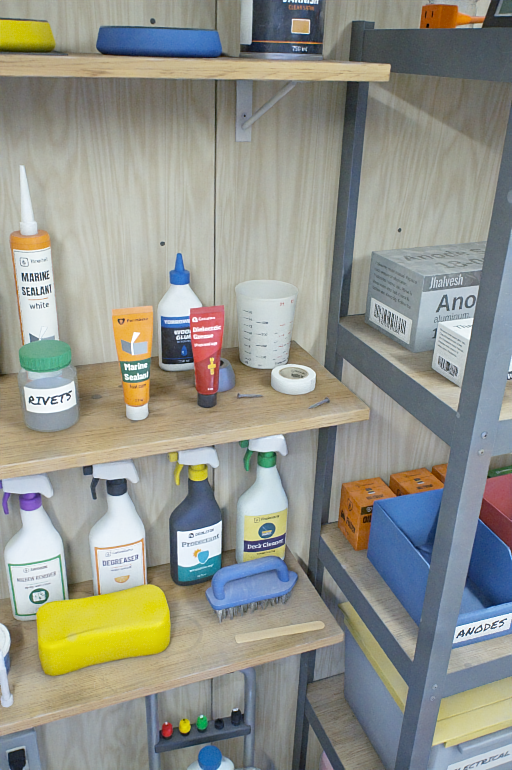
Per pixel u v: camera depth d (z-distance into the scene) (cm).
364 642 136.8
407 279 105.0
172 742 135.6
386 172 112.3
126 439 87.7
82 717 138.5
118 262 103.1
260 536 125.3
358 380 127.8
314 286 116.4
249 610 119.3
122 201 99.7
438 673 105.1
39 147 93.0
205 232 105.9
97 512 119.9
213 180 103.0
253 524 123.8
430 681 105.2
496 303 79.3
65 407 87.9
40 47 73.0
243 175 104.3
